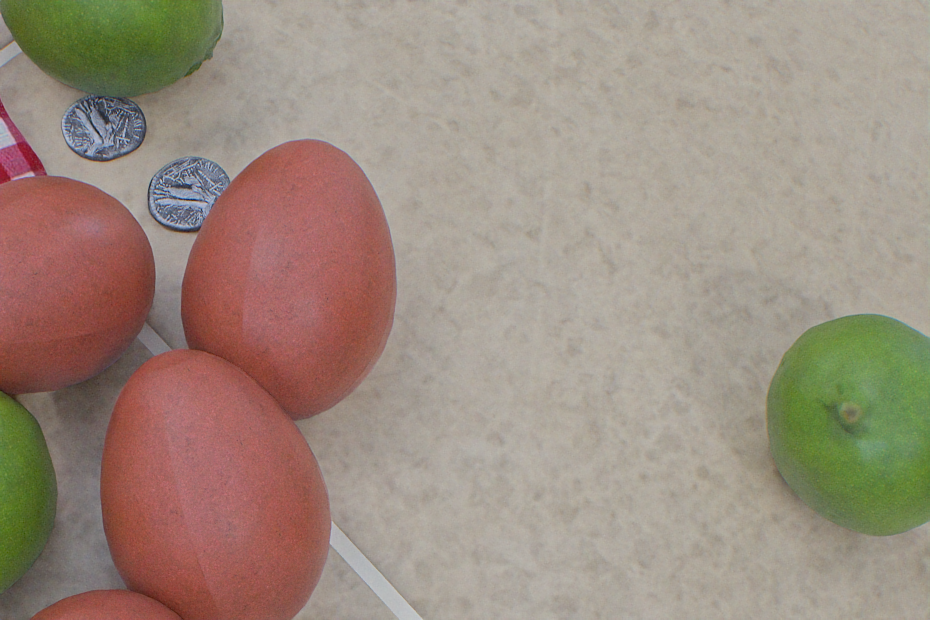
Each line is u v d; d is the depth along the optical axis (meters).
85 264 0.356
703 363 0.407
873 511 0.350
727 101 0.426
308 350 0.359
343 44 0.431
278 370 0.362
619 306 0.411
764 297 0.411
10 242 0.350
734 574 0.393
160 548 0.345
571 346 0.408
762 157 0.422
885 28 0.434
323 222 0.355
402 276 0.414
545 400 0.405
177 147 0.424
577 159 0.422
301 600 0.360
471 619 0.392
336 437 0.403
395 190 0.420
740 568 0.393
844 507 0.355
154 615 0.339
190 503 0.339
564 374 0.406
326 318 0.356
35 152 0.424
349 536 0.398
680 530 0.396
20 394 0.407
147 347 0.411
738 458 0.400
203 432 0.340
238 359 0.364
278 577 0.348
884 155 0.423
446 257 0.415
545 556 0.395
